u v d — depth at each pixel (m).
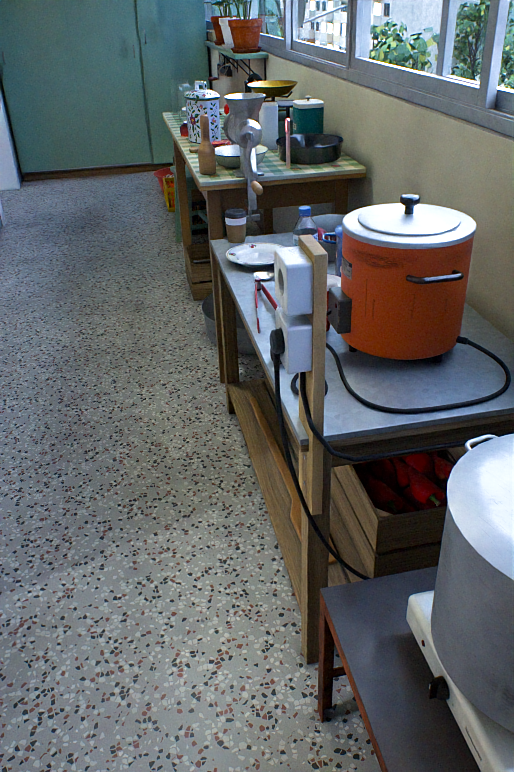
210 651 1.488
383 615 1.122
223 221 3.669
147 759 1.283
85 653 1.494
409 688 1.005
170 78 5.130
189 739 1.315
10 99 4.967
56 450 2.163
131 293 3.273
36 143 5.156
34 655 1.493
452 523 0.827
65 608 1.605
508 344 1.395
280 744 1.301
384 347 1.283
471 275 1.582
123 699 1.394
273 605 1.594
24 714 1.371
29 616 1.588
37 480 2.032
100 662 1.472
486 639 0.800
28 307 3.164
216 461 2.088
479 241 1.524
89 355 2.725
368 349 1.305
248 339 2.636
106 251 3.817
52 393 2.474
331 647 1.262
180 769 1.265
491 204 1.453
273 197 2.189
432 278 1.157
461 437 1.229
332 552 1.262
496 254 1.460
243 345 2.660
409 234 1.187
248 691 1.401
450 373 1.299
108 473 2.051
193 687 1.413
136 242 3.938
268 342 1.436
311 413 1.085
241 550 1.754
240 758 1.279
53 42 4.842
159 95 5.174
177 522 1.853
